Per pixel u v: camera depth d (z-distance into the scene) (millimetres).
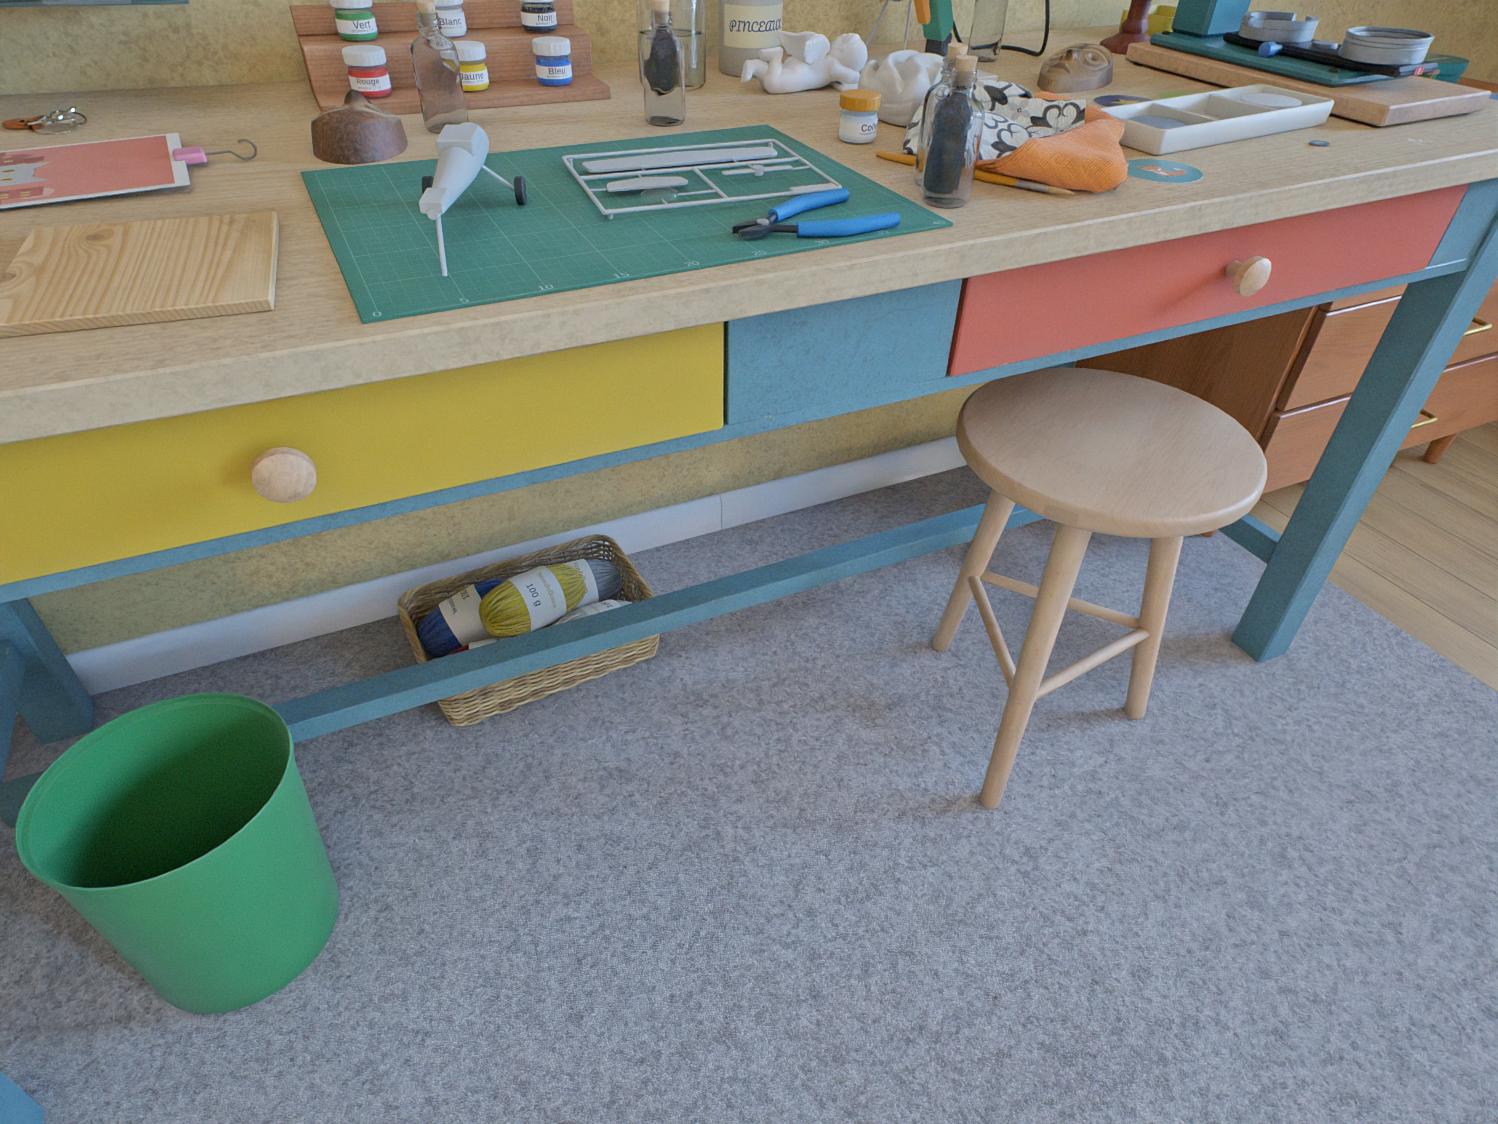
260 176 732
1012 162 736
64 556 542
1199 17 1097
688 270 604
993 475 939
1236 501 901
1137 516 878
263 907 887
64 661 1202
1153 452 969
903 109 887
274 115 873
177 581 1249
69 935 1013
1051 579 987
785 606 1453
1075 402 1051
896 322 709
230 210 670
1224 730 1274
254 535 585
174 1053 920
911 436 1693
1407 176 827
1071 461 952
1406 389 1091
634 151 780
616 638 1160
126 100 894
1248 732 1272
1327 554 1257
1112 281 782
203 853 1044
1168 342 1558
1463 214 944
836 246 646
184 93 923
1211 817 1162
